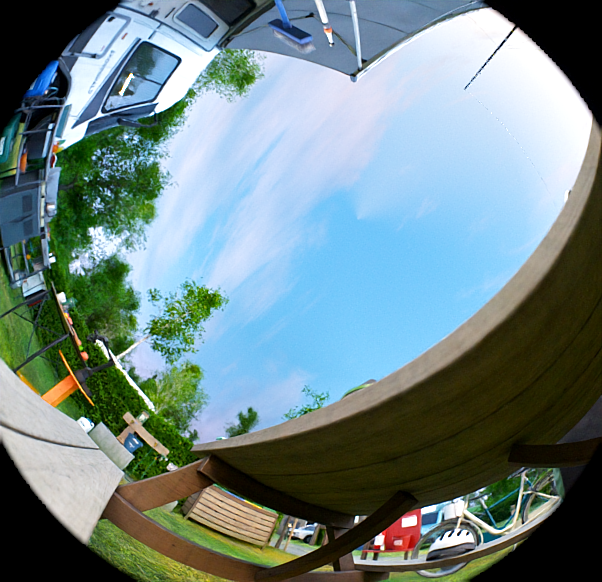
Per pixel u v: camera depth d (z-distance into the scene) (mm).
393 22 569
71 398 1448
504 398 126
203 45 1045
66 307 2165
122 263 12701
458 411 148
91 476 88
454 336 153
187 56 1131
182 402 10863
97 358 2280
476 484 207
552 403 98
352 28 760
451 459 180
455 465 185
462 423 152
